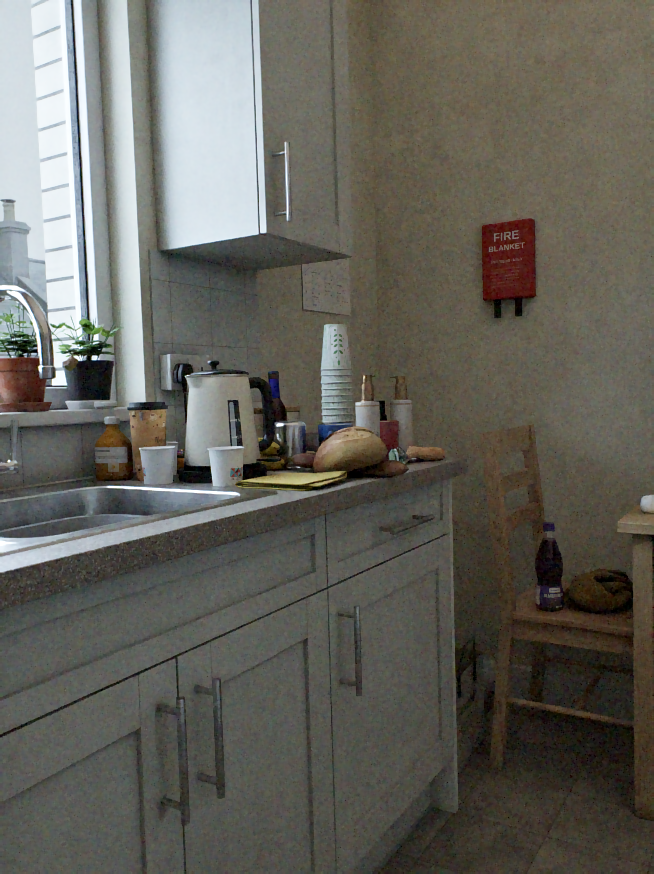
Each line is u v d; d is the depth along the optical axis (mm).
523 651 2588
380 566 1555
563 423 2464
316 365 2432
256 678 1208
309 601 1325
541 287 2470
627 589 2106
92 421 1616
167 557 964
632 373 2344
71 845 899
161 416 1555
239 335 2079
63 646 886
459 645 2710
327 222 1866
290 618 1275
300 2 1770
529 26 2433
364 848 1505
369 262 2732
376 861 1690
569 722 2416
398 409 1883
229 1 1655
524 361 2516
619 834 1811
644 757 1859
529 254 2442
